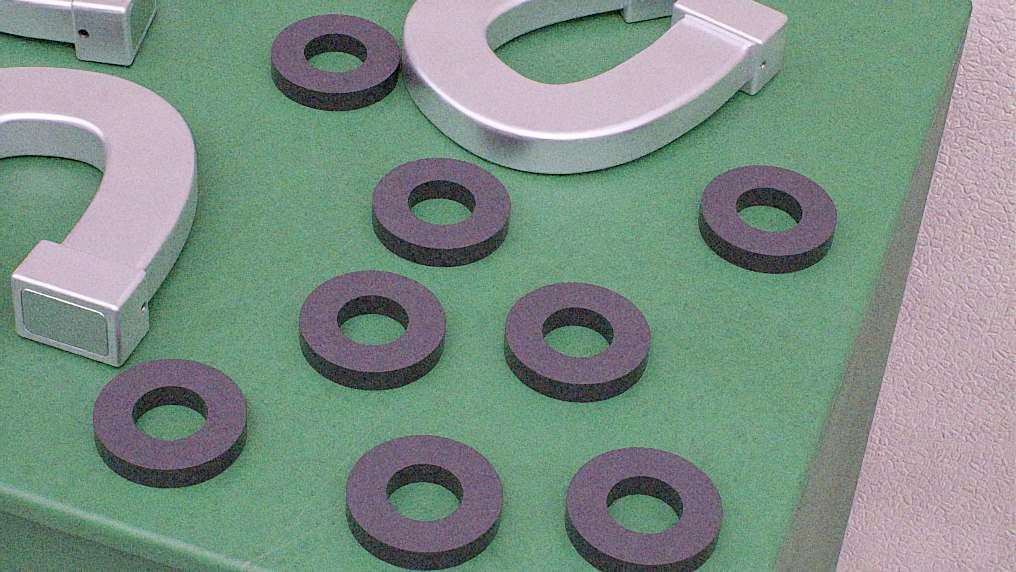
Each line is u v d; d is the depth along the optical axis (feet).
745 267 2.519
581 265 2.509
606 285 2.488
